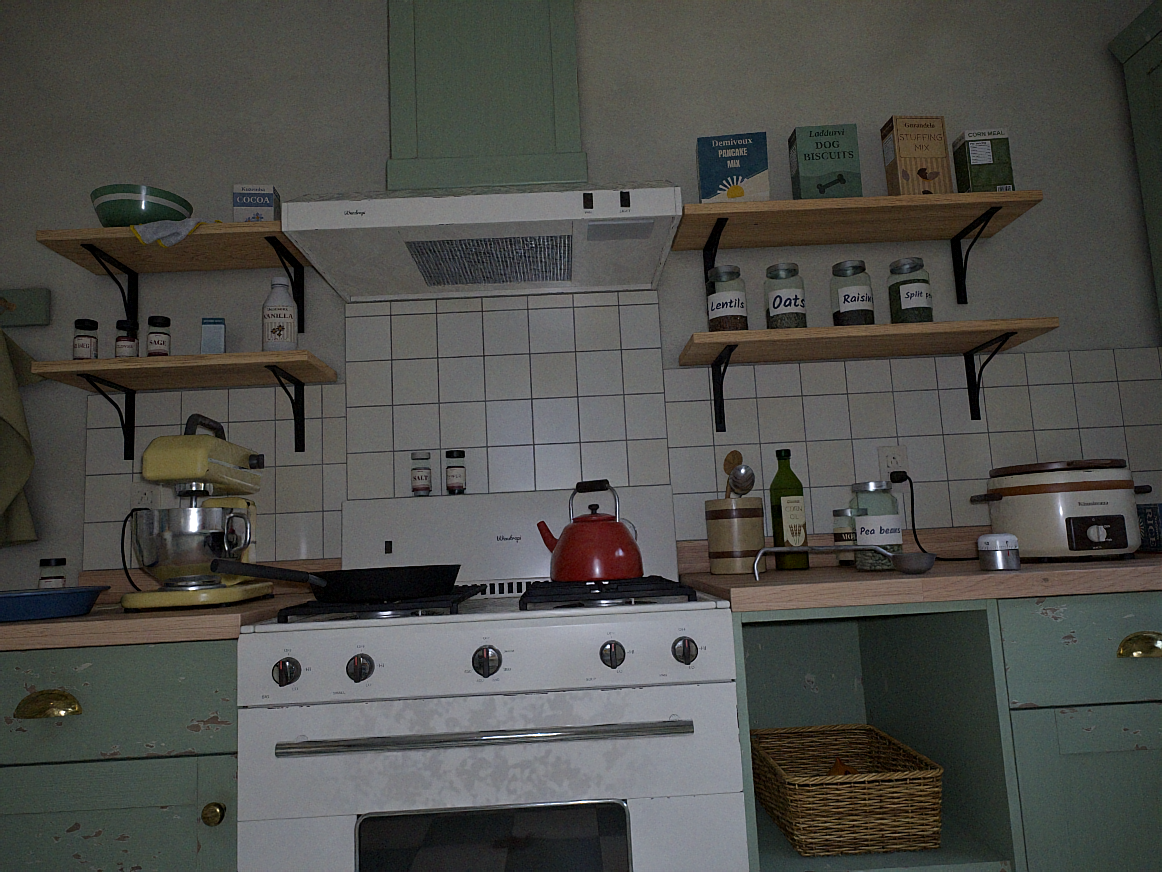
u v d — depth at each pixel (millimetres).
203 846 1235
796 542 1794
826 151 1899
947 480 1950
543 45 1756
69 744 1250
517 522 1846
